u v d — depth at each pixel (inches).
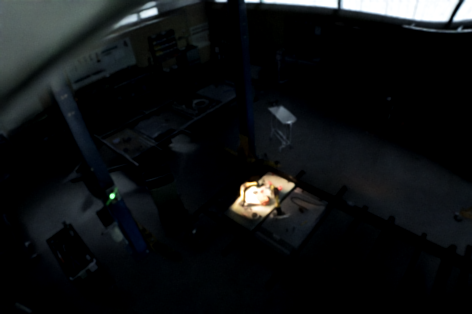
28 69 21.82
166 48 405.66
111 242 194.96
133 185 241.46
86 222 211.98
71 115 119.28
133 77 355.56
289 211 173.40
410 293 144.33
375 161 235.68
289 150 259.31
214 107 297.95
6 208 231.85
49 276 173.81
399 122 278.65
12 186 257.16
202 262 176.26
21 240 200.57
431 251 145.36
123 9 26.45
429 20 251.04
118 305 157.04
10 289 168.98
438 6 242.80
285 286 158.89
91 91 317.27
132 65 376.49
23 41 20.86
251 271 168.31
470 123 249.67
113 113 357.10
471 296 140.40
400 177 217.63
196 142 285.20
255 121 306.93
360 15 288.77
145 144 255.25
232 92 329.05
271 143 270.99
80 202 230.54
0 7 19.67
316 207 174.03
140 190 235.48
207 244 186.49
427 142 248.81
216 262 175.33
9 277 175.85
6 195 239.46
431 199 195.75
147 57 389.12
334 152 250.57
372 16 280.28
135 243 178.25
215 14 428.40
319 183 221.55
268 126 296.10
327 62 322.69
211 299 156.93
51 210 225.46
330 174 228.51
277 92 358.53
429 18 251.39
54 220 215.91
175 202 201.21
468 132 254.78
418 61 272.12
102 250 189.95
